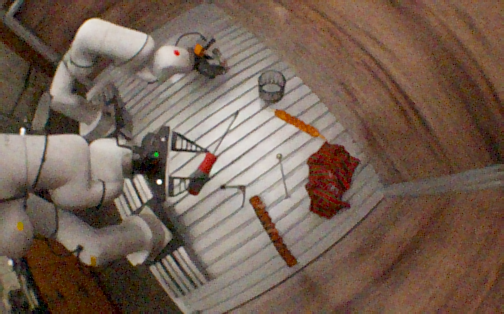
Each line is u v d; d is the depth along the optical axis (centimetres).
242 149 58.8
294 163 57.4
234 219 54.6
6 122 92.2
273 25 53.3
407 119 32.8
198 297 49.3
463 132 20.3
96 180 26.7
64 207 18.2
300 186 56.0
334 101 54.9
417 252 22.7
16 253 7.2
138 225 42.4
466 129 19.4
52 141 15.7
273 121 60.3
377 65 31.7
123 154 28.9
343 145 58.0
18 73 86.6
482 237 11.9
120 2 48.0
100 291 112.0
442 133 25.3
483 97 13.5
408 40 21.4
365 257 34.3
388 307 17.4
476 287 7.7
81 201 20.6
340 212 53.8
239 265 51.6
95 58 30.7
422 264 19.4
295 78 63.4
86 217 143.9
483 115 14.8
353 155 57.2
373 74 34.4
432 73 21.0
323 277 38.7
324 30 37.6
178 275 48.0
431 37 17.0
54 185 16.1
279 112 59.1
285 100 61.7
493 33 6.6
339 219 53.3
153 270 51.6
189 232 54.0
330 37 37.8
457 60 15.1
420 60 21.8
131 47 31.2
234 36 68.9
